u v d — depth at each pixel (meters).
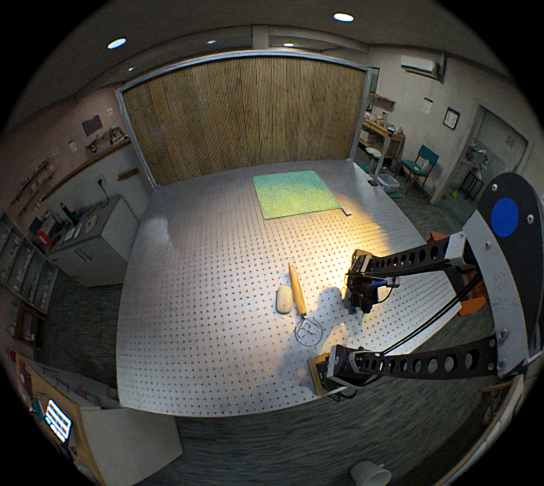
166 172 0.984
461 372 0.059
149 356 0.442
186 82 0.582
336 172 1.089
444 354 0.090
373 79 2.964
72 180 0.752
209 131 0.862
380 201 0.914
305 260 0.677
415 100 1.690
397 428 0.624
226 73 0.605
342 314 0.543
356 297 0.534
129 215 1.216
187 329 0.515
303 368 0.445
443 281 0.578
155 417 0.591
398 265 0.248
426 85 1.278
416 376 0.112
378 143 3.157
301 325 0.529
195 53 2.842
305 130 0.987
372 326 0.508
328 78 0.698
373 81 3.019
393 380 0.907
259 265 0.667
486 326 0.899
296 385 0.414
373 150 2.348
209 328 0.522
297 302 0.551
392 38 0.987
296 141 1.045
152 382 0.385
